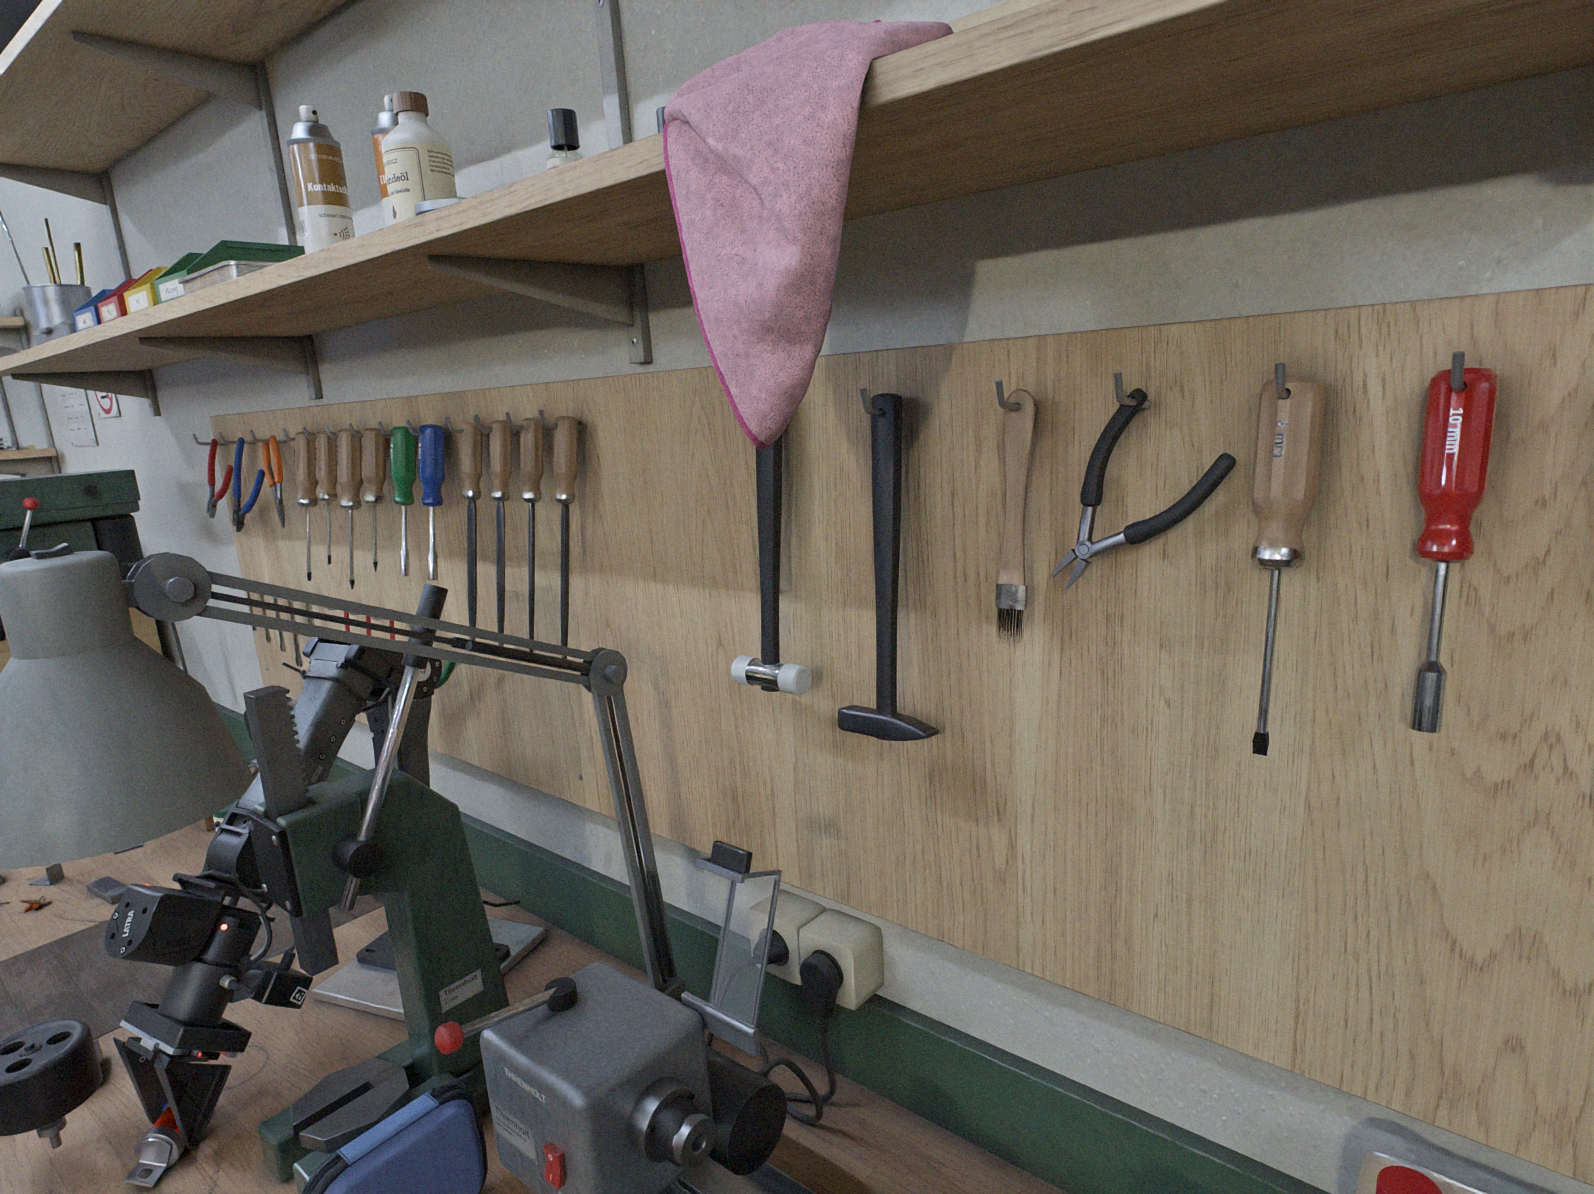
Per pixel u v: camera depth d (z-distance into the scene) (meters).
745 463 0.848
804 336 0.486
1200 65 0.406
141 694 0.550
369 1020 1.088
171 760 0.552
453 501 1.186
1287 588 0.576
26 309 2.350
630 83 0.868
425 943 0.897
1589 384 0.466
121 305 1.259
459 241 0.706
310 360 1.386
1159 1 0.350
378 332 1.260
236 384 1.605
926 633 0.760
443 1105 0.789
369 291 0.947
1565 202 0.473
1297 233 0.551
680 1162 0.639
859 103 0.432
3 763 0.514
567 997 0.720
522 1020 0.713
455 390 1.168
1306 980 0.621
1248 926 0.638
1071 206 0.633
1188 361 0.585
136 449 2.030
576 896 1.207
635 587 0.987
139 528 2.137
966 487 0.707
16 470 2.406
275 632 1.674
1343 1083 0.619
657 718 1.011
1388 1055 0.597
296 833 0.787
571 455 0.968
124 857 1.554
